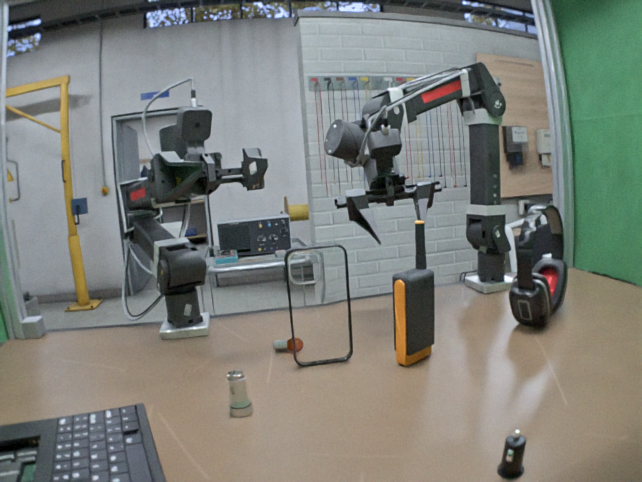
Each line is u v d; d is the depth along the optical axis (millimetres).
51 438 316
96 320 3706
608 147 786
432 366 532
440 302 797
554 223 668
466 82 743
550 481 276
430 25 2258
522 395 425
